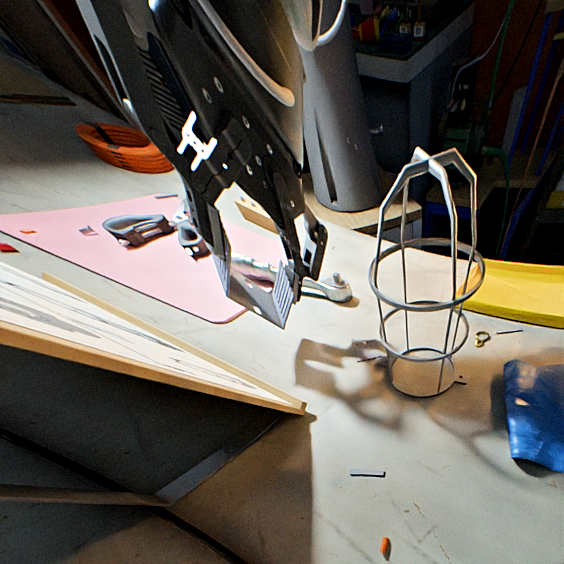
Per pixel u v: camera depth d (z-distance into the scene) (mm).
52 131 600
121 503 185
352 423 253
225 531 197
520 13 1171
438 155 149
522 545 181
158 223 447
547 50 1180
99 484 224
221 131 202
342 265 444
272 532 194
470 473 215
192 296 374
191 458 235
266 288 395
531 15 1163
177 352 252
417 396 267
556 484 206
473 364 297
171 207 504
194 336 334
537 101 1207
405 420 253
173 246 440
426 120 1124
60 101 663
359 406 266
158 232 448
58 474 230
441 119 1121
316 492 211
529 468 216
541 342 311
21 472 232
